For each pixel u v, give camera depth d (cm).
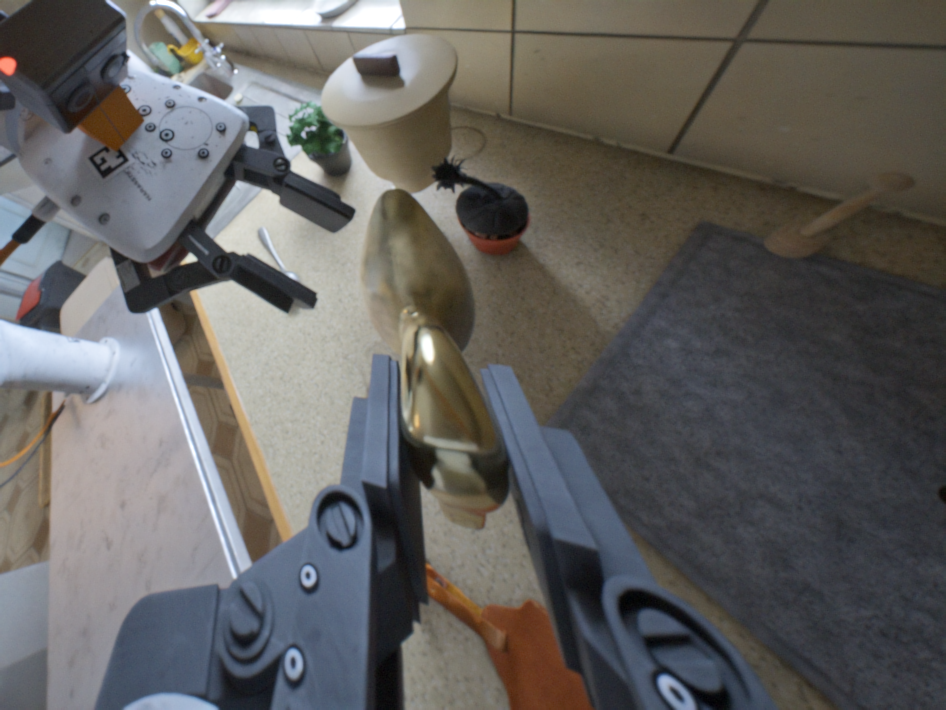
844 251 23.1
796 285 23.2
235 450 120.5
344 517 5.7
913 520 17.1
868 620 16.4
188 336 166.8
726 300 24.6
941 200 20.8
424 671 23.2
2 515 170.5
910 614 16.0
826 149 23.0
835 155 22.9
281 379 41.4
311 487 33.2
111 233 13.2
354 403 8.6
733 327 23.7
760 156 26.2
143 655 5.1
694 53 24.4
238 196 70.3
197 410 139.3
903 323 20.2
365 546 5.2
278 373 42.1
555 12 29.6
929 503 17.1
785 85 22.2
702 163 29.7
